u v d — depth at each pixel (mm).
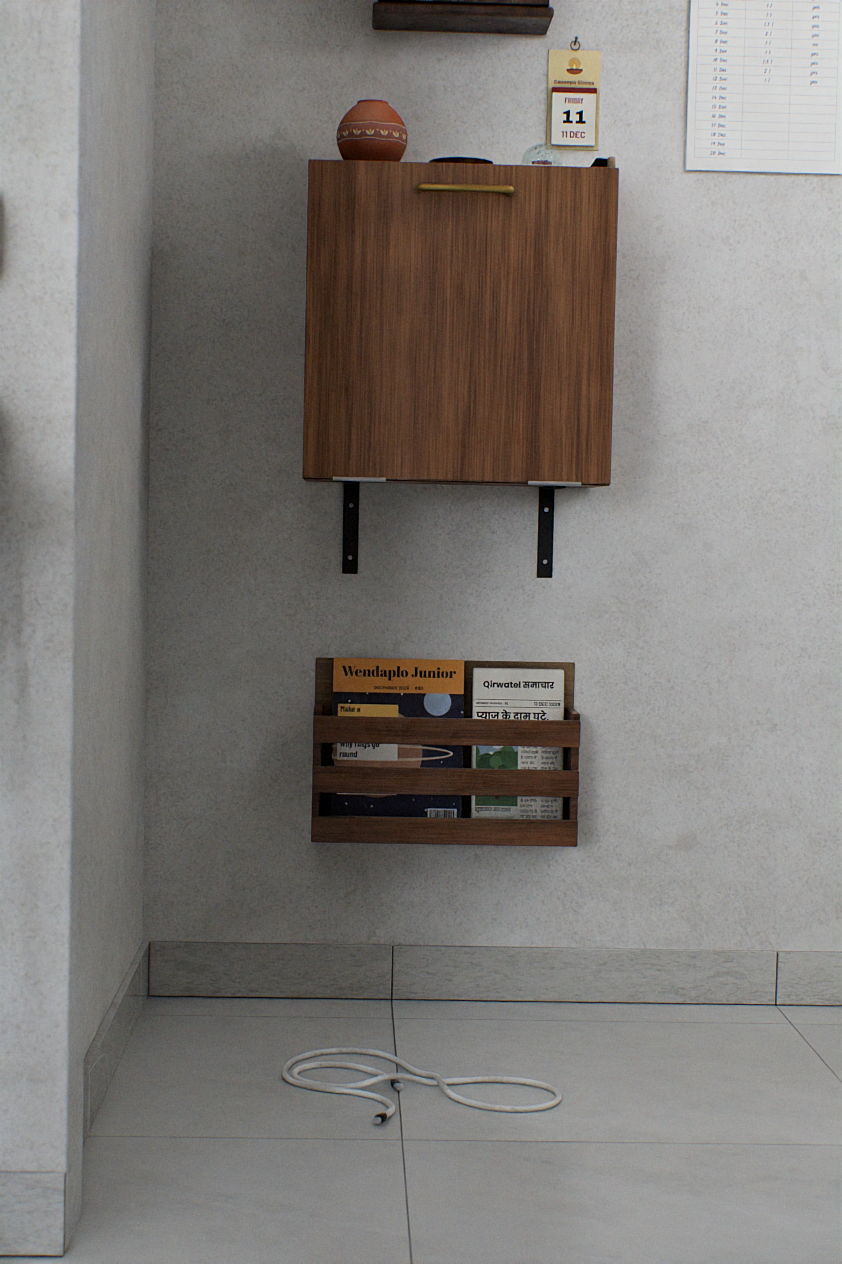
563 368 2916
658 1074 2796
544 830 3085
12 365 2023
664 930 3211
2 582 2035
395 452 2916
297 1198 2257
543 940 3206
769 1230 2188
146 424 3093
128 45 2757
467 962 3192
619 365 3159
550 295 2910
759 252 3156
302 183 3129
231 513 3153
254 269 3134
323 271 2898
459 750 3143
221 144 3122
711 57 3130
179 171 3122
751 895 3212
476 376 2913
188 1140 2457
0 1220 2058
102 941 2667
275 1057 2840
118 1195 2254
